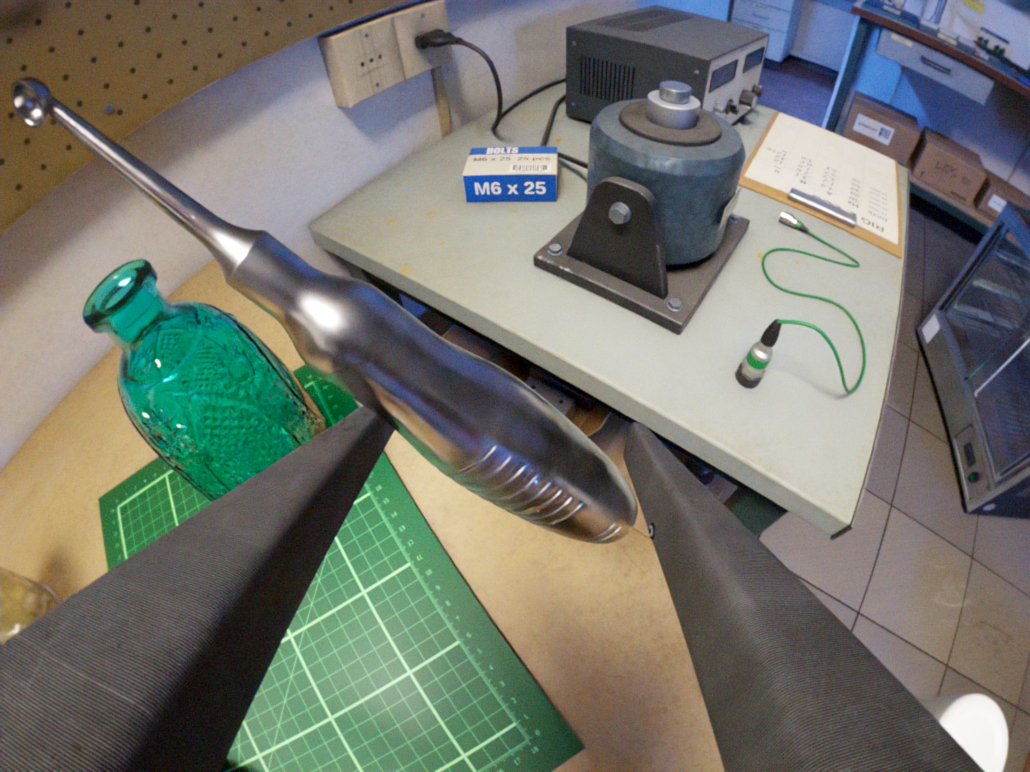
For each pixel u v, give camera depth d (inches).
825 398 12.97
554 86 27.00
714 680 2.19
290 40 13.33
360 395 3.39
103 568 9.40
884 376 13.27
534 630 8.68
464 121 24.53
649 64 18.25
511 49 23.87
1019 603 31.68
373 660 8.30
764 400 13.08
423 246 17.81
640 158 12.08
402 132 21.53
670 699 7.70
